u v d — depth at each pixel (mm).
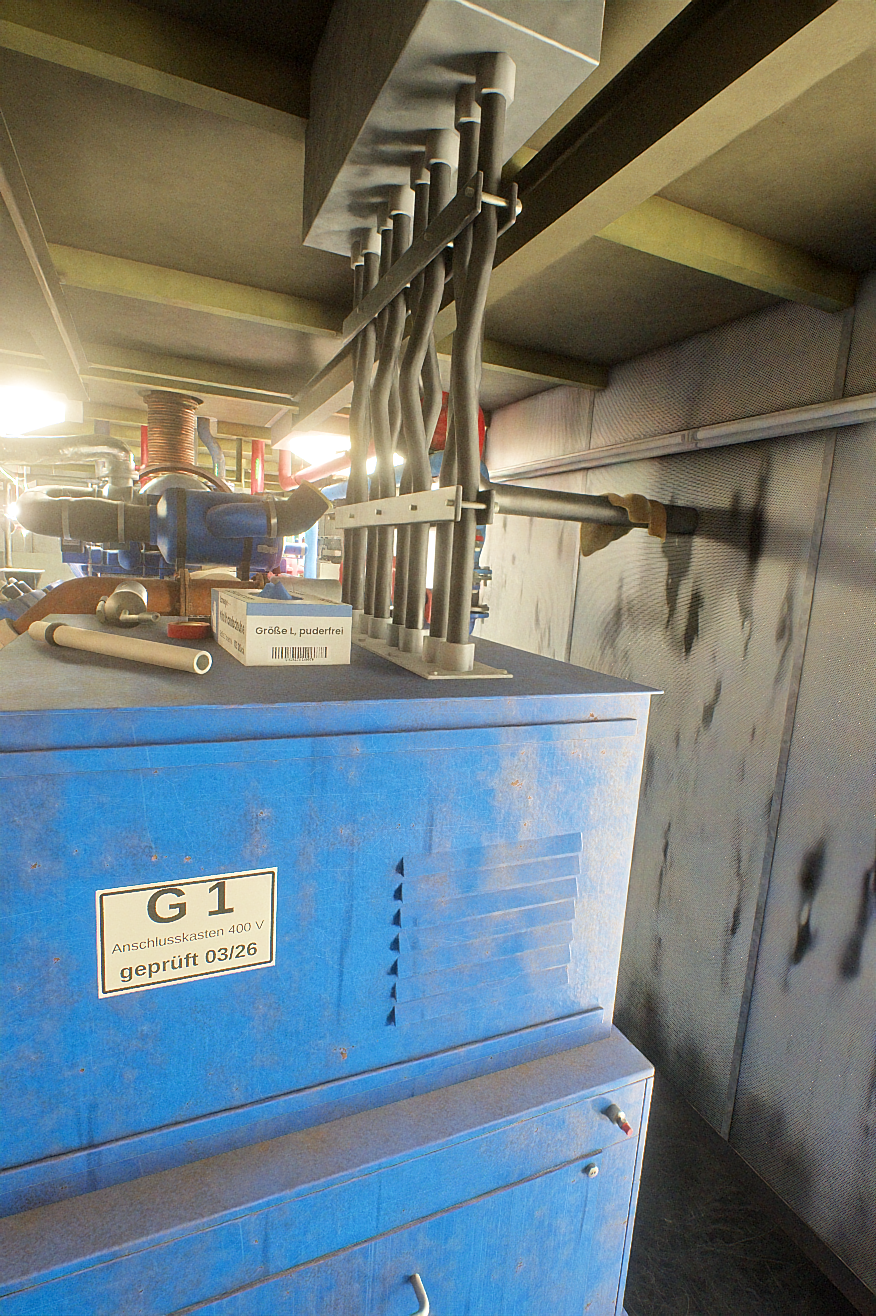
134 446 5397
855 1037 1639
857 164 1201
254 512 2651
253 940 604
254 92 1022
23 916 521
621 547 2450
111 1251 536
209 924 584
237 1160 623
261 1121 640
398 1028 688
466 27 636
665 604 2243
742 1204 1893
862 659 1621
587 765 732
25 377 2865
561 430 2801
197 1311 574
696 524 2109
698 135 830
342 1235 630
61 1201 572
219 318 2248
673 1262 1719
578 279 1767
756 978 1910
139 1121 589
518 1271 734
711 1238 1788
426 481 861
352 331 1081
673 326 2057
